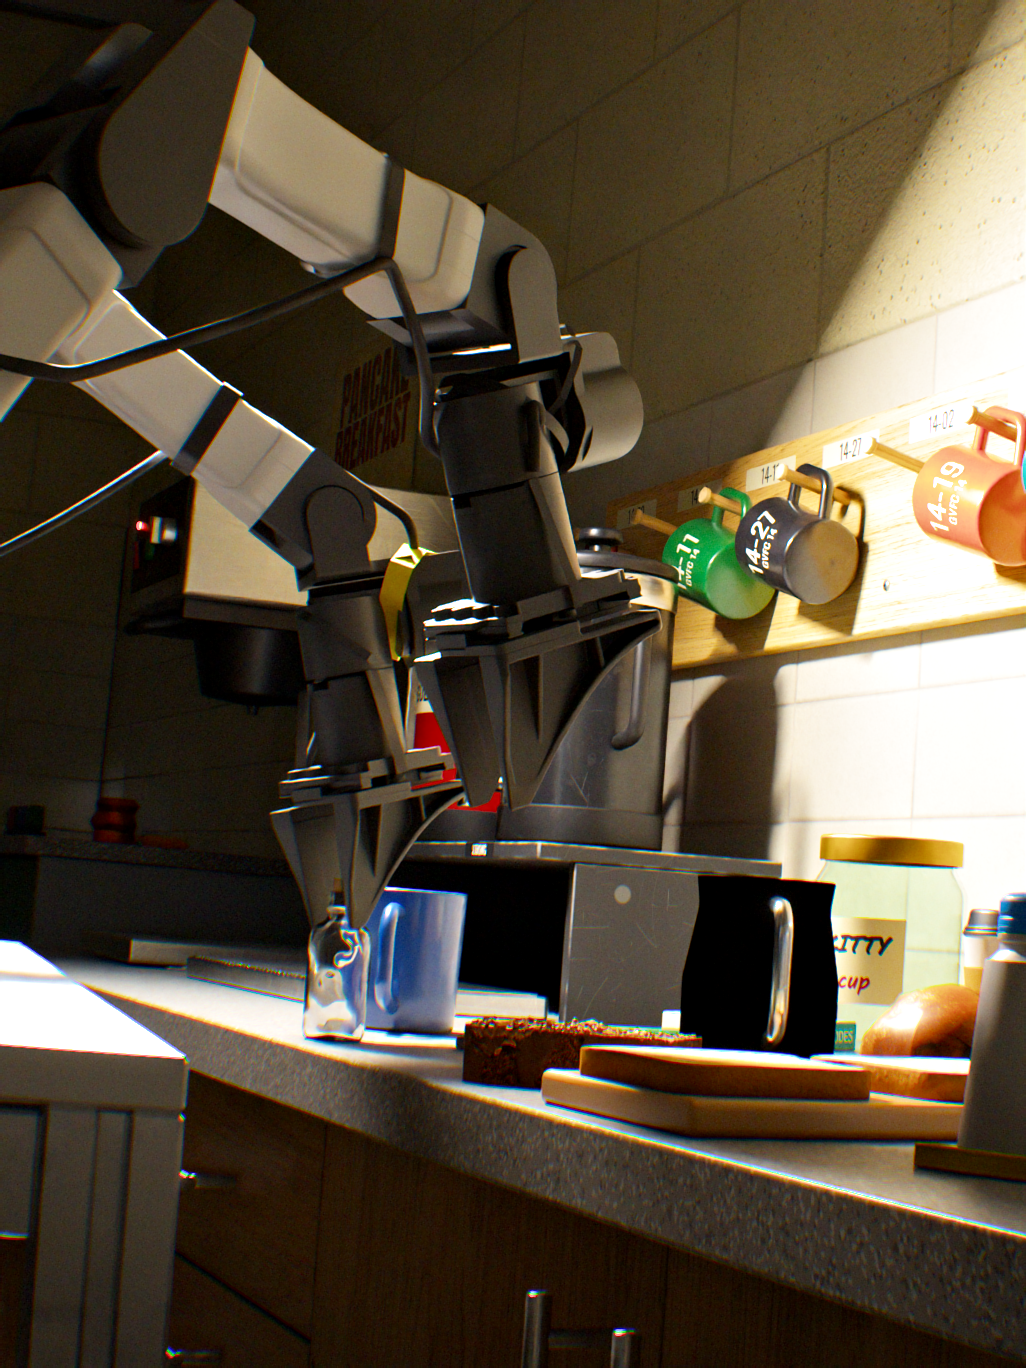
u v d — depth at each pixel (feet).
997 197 6.478
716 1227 2.822
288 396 12.955
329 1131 4.616
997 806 6.041
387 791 4.721
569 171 9.509
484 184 10.471
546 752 3.797
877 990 4.799
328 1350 4.450
